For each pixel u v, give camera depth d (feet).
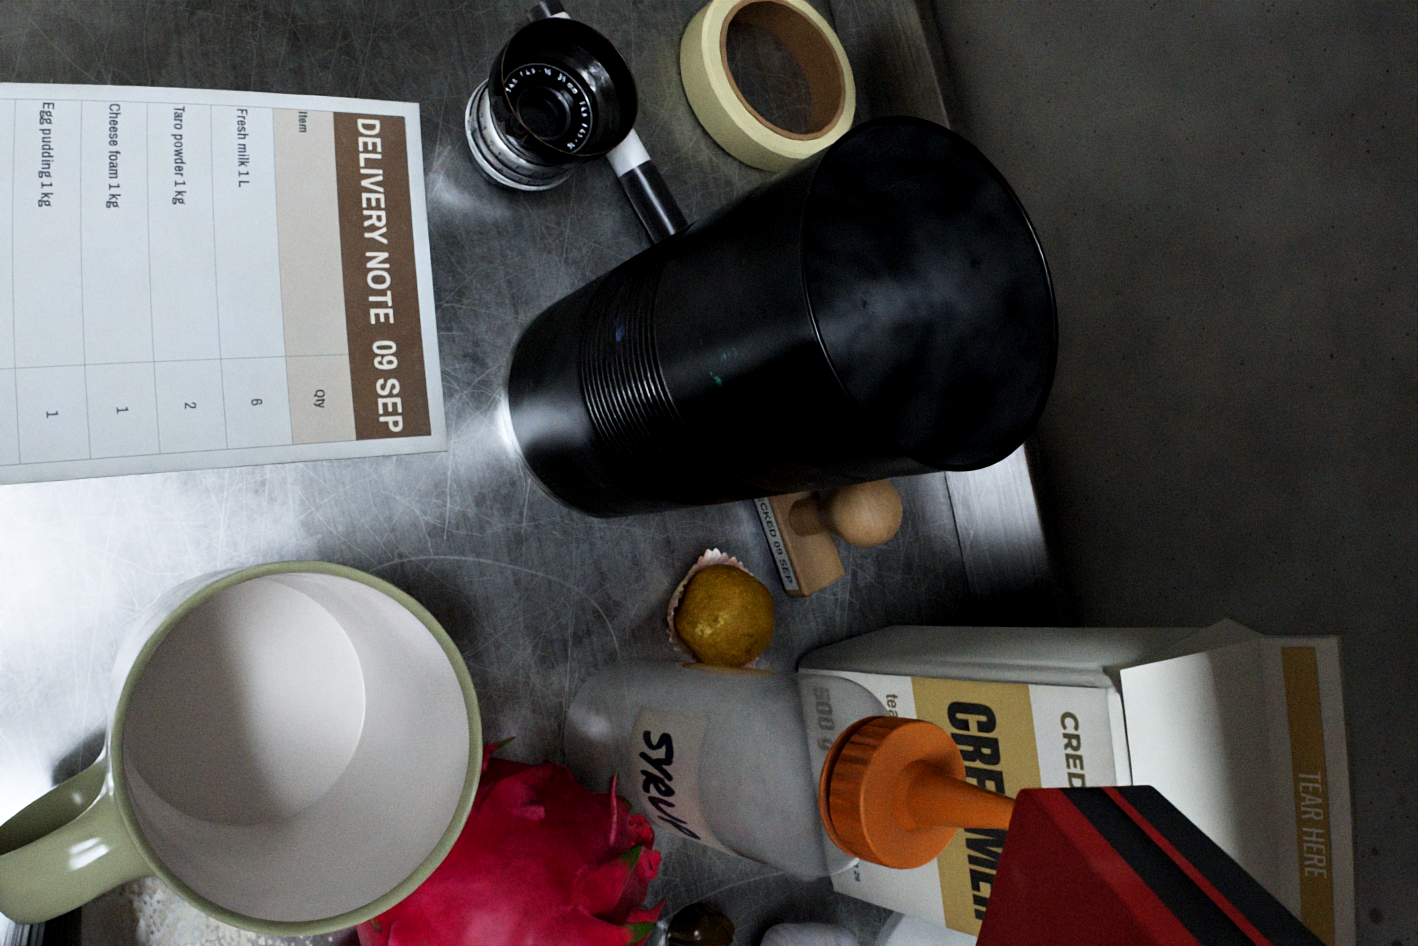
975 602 1.794
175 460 1.111
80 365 1.060
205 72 1.172
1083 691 1.103
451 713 0.920
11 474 1.007
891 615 1.694
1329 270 1.236
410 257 1.298
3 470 1.003
